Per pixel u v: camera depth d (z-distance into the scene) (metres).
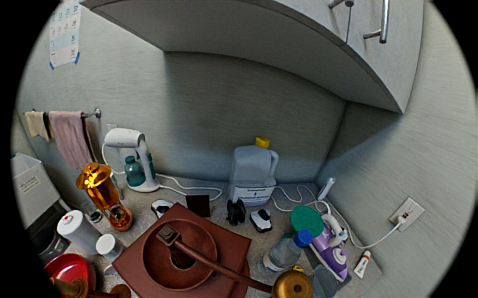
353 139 0.457
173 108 0.391
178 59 0.315
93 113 0.274
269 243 0.313
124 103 0.329
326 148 0.598
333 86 0.361
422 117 0.151
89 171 0.126
